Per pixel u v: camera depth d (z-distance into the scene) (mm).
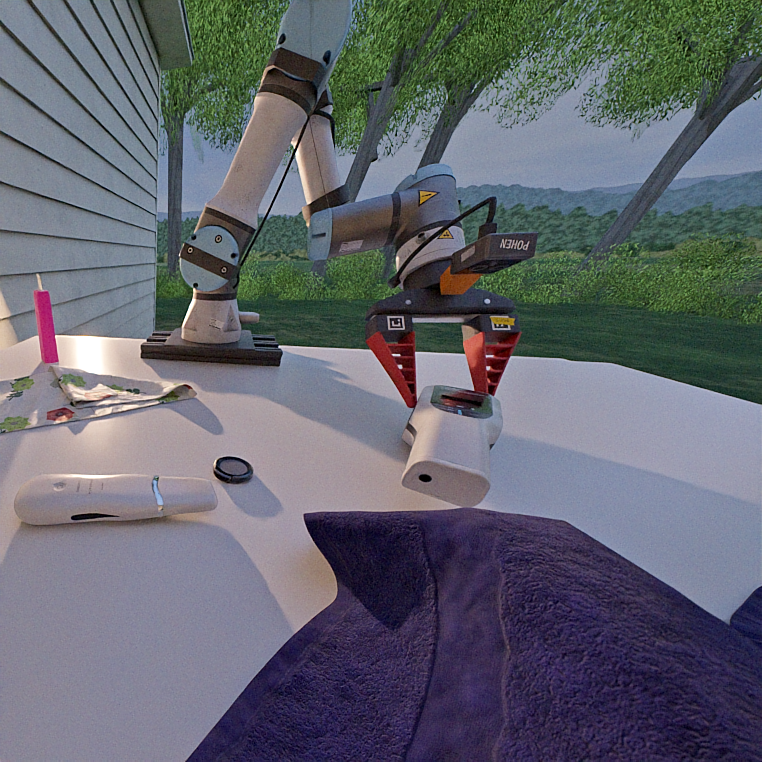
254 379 558
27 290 1561
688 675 87
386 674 146
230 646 176
